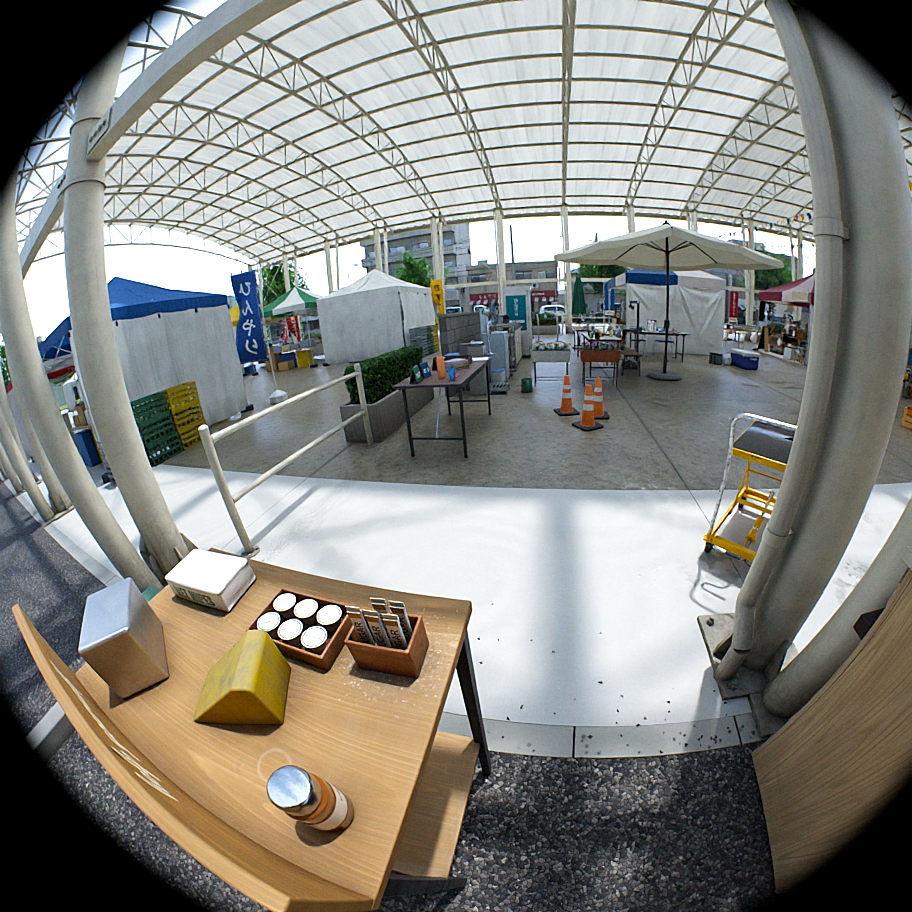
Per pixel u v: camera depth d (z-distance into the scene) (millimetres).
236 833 140
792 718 531
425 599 494
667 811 577
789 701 677
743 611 903
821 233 489
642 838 518
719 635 1122
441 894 419
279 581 523
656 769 716
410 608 477
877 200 351
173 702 272
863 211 396
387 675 367
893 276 397
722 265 5278
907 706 214
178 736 230
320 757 256
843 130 334
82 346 972
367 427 3397
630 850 491
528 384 5005
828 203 442
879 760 210
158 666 293
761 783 521
